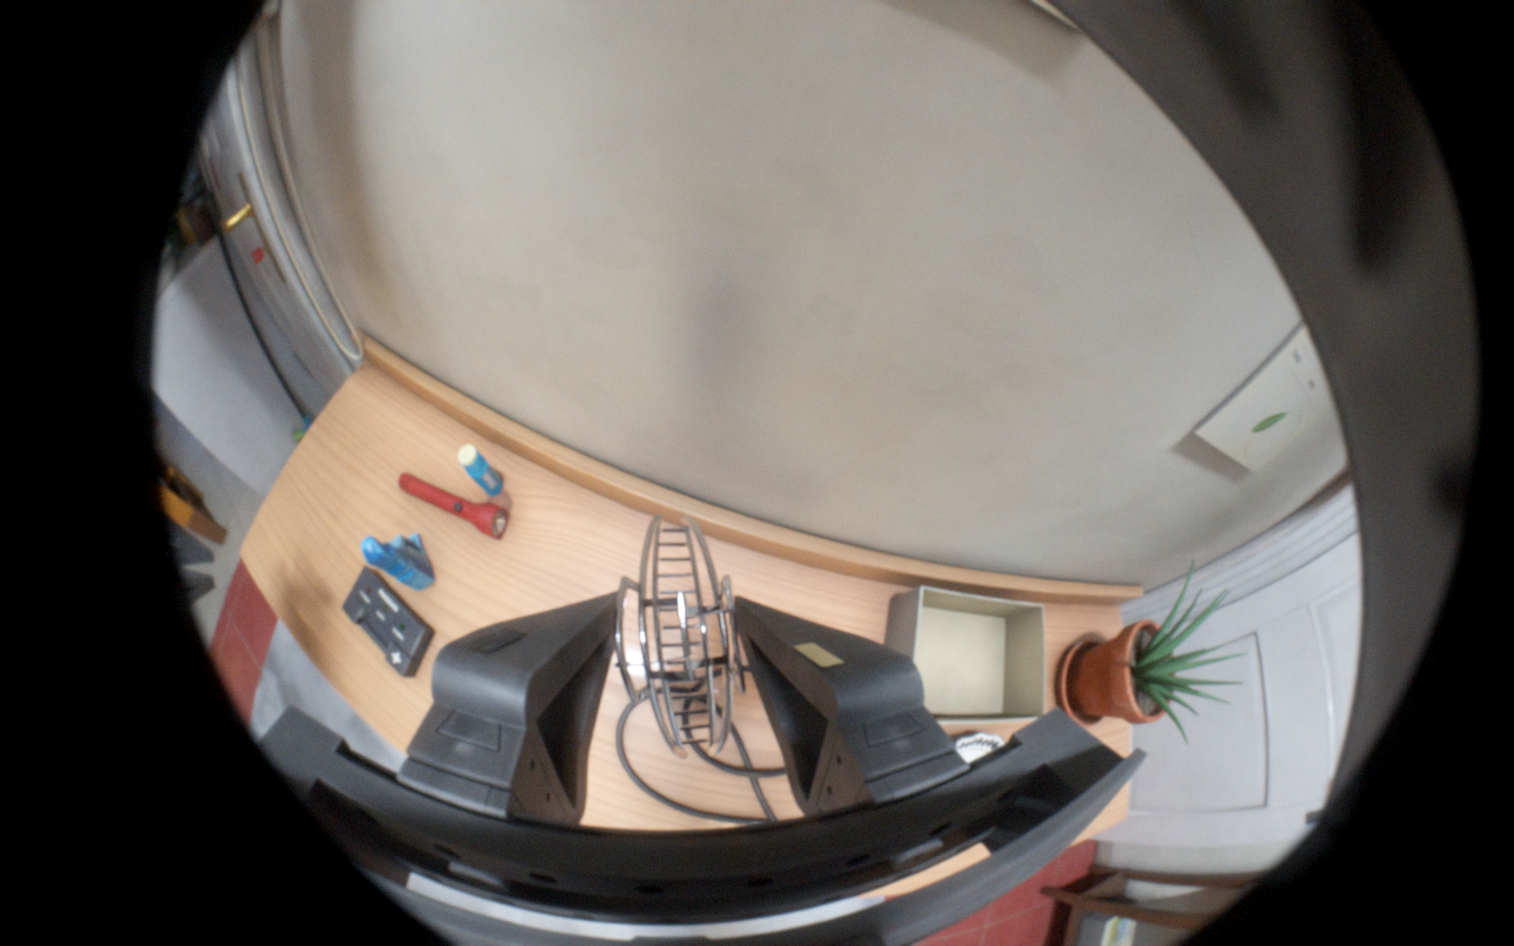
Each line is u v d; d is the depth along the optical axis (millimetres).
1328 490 179
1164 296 123
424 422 307
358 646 129
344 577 158
